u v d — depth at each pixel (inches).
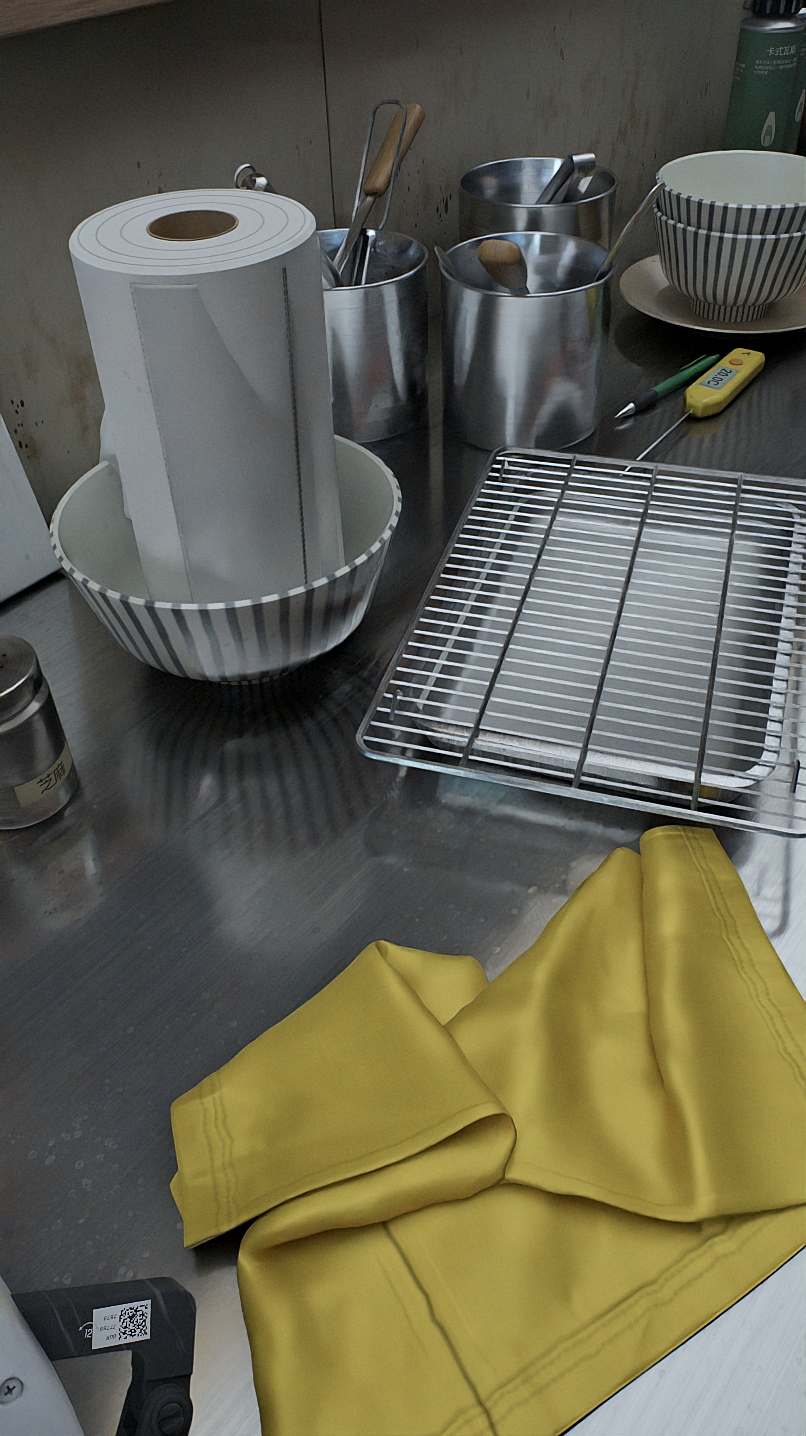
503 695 23.85
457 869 20.28
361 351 30.72
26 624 26.46
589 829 20.91
